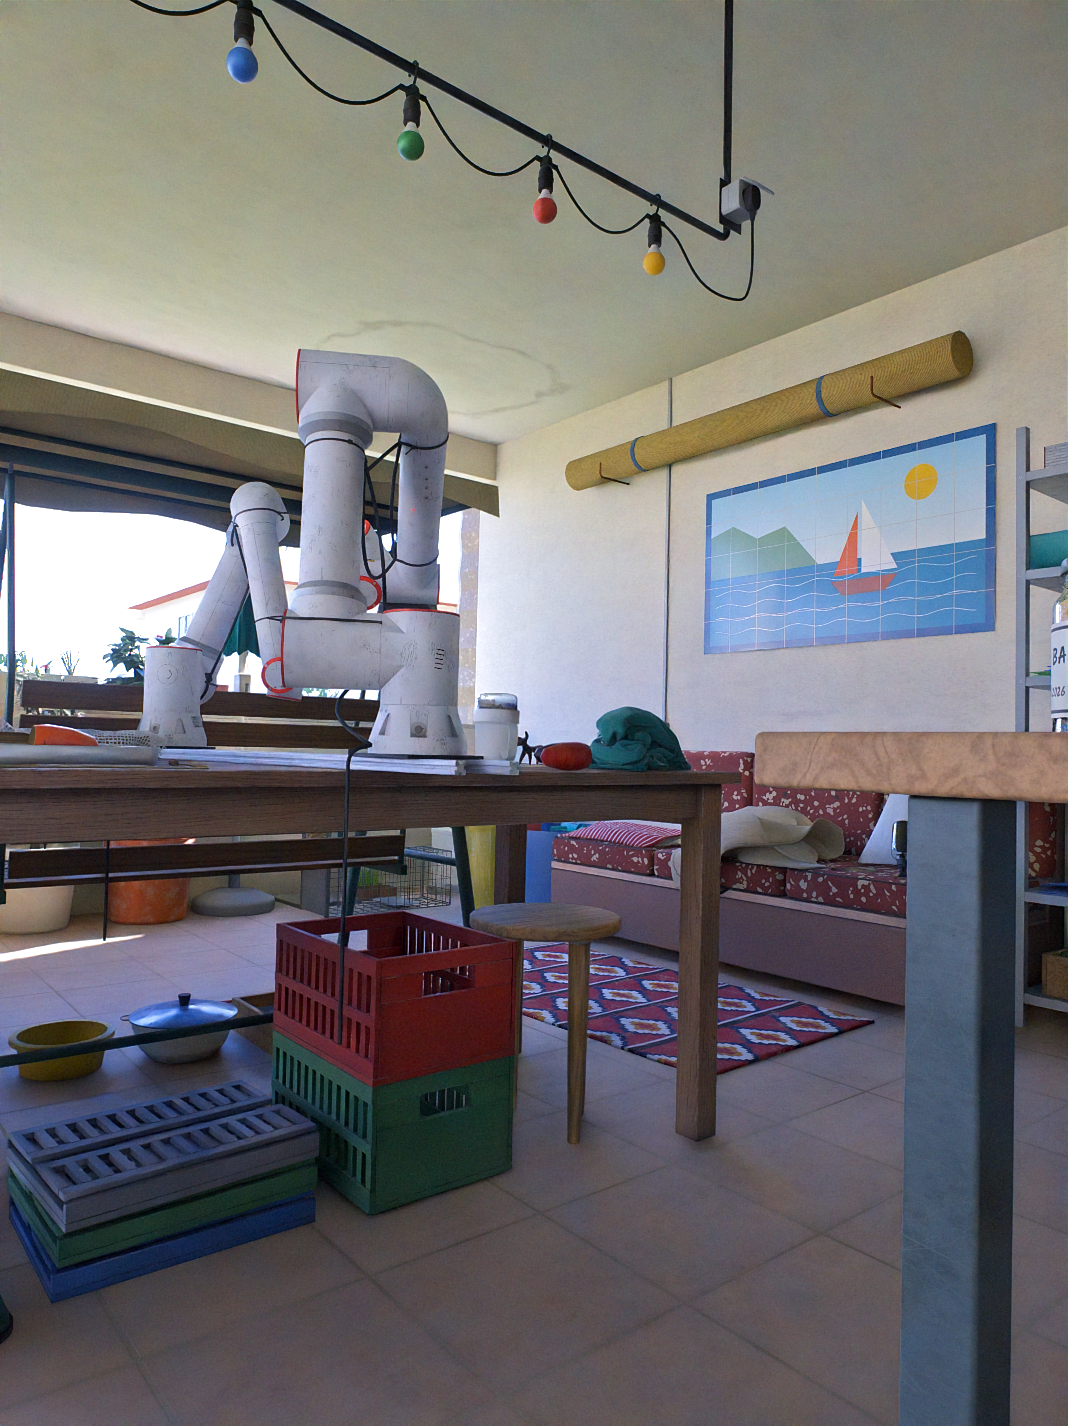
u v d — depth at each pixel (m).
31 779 1.144
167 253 3.568
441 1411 1.121
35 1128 1.543
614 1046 2.535
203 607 2.191
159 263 3.644
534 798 1.693
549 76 2.578
